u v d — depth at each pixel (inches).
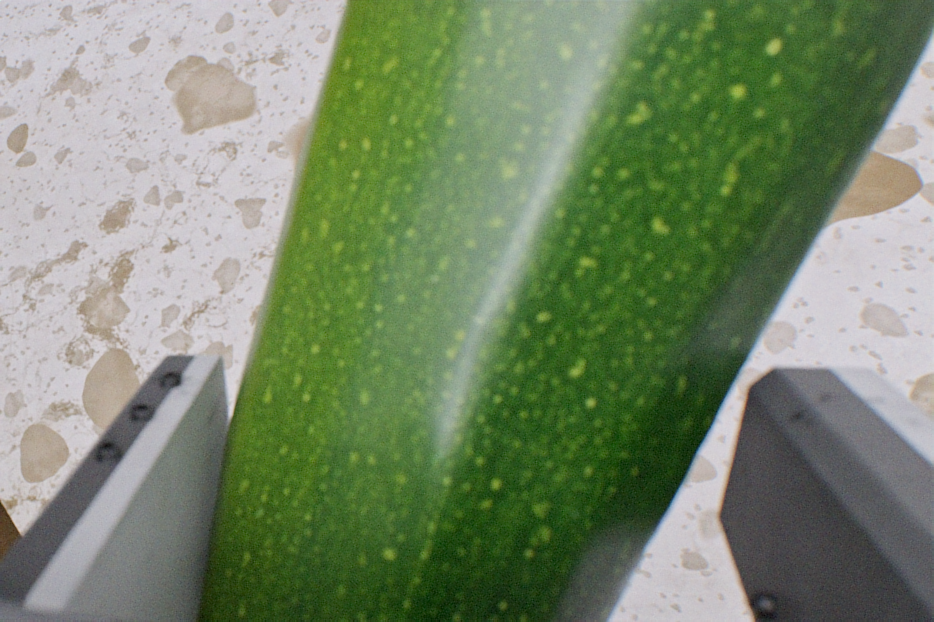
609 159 2.55
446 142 2.78
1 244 20.24
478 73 2.71
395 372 2.91
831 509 2.42
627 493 2.84
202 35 20.46
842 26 2.42
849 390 2.79
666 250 2.59
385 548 2.95
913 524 2.13
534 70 2.61
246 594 3.36
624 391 2.71
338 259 3.10
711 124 2.49
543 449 2.77
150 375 3.82
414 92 2.87
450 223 2.78
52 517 2.74
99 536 2.59
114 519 2.68
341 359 3.04
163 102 20.10
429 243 2.83
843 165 2.66
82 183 20.05
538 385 2.73
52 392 18.11
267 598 3.25
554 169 2.60
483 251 2.73
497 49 2.67
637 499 2.88
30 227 20.11
